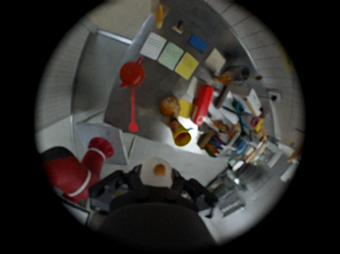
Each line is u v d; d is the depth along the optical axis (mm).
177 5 171
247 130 614
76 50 537
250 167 2096
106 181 65
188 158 1906
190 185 101
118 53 825
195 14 188
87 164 304
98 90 954
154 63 292
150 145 1519
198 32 258
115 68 900
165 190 77
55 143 1028
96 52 732
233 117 447
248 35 165
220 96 411
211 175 2741
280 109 353
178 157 1814
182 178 109
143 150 1538
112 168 1609
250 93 265
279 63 157
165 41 259
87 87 889
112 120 350
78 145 1199
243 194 1947
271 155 954
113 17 570
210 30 236
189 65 318
